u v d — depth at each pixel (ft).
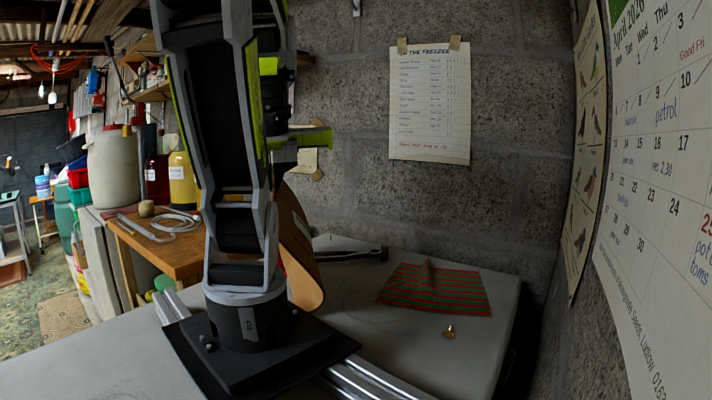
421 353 1.339
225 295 0.953
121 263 3.198
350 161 2.868
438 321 1.595
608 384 0.438
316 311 1.678
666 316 0.279
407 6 2.218
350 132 2.806
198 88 0.762
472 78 2.118
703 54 0.196
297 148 1.546
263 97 1.319
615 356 0.458
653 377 0.257
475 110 2.172
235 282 0.987
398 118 2.518
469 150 2.259
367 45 2.511
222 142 0.915
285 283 1.088
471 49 2.054
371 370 1.050
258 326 0.990
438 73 2.243
